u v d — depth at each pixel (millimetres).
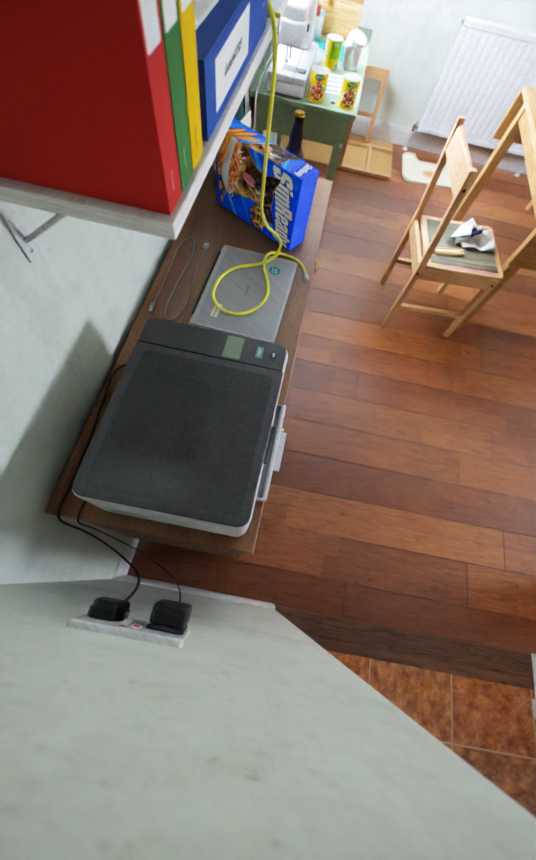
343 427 1757
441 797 199
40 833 122
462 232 1685
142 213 357
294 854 136
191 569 1419
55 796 141
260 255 1023
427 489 1673
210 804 155
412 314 2119
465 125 2625
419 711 1311
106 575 1197
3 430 559
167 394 656
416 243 1721
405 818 173
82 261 658
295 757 212
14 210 482
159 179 329
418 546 1559
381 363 1944
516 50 2241
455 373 1974
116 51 250
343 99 1528
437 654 1392
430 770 230
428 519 1614
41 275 562
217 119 433
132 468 593
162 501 576
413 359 1980
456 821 178
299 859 134
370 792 190
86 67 261
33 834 121
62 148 319
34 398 615
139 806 145
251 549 715
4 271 489
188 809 149
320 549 1507
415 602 1463
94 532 1011
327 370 1885
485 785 224
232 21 405
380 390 1871
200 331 725
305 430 1727
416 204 2564
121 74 262
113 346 859
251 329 912
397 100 2624
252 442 636
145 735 203
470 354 2043
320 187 1220
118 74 262
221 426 642
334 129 1637
